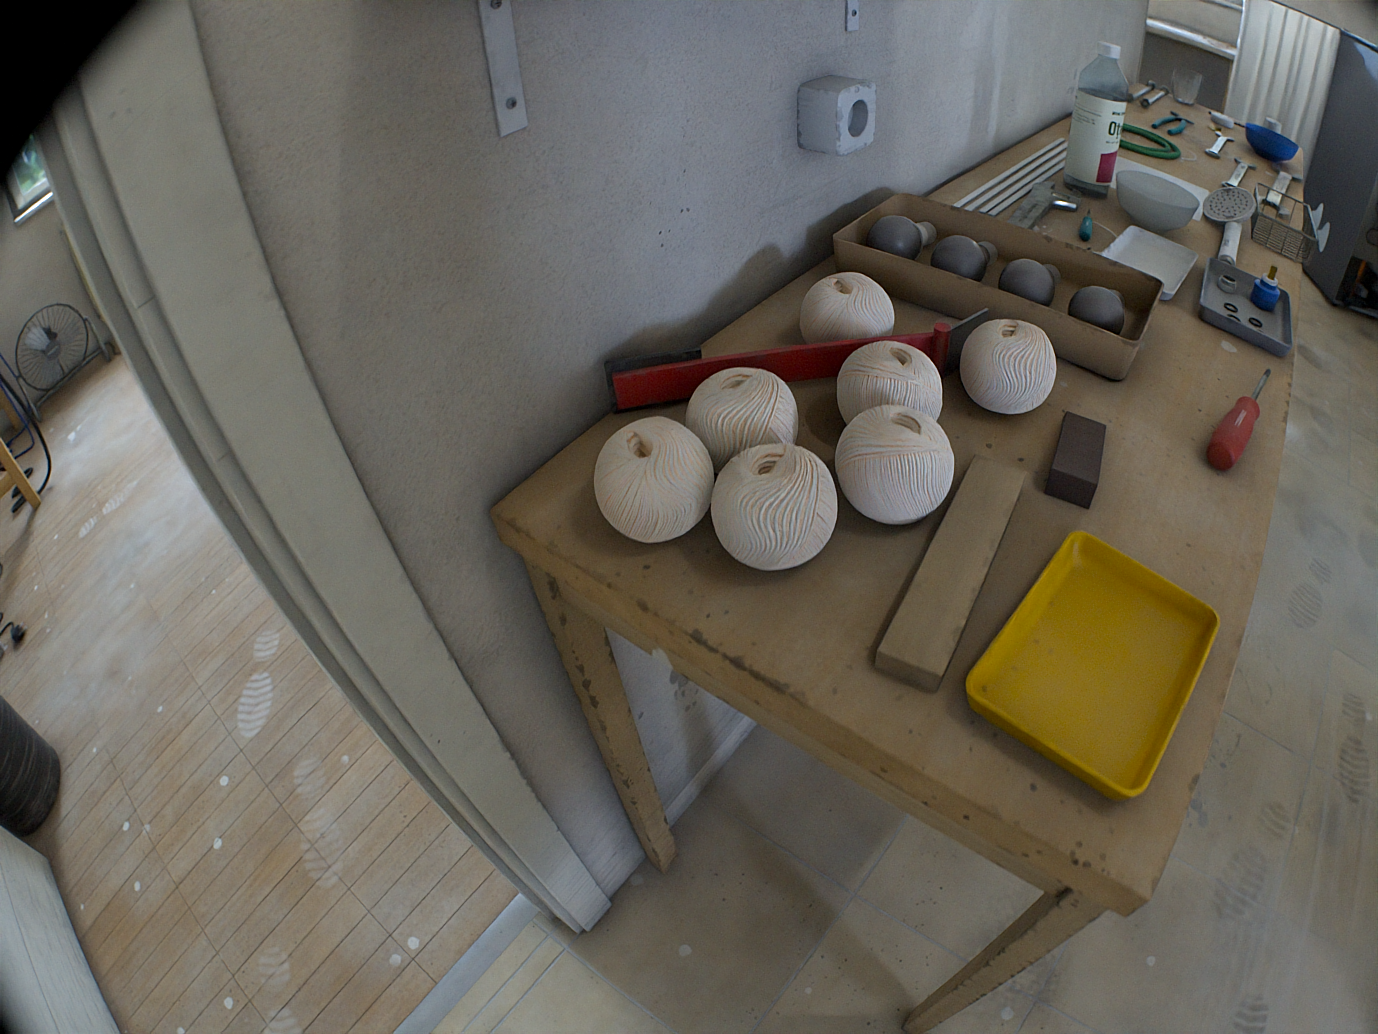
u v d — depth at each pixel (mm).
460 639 590
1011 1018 982
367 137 316
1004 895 1106
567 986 1032
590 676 703
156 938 1008
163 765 1237
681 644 483
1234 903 1052
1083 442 553
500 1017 996
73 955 904
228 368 311
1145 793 391
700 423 508
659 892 1129
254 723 1308
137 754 1249
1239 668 1340
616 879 1108
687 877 1144
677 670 559
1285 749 1221
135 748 1258
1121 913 378
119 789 1193
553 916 1094
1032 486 541
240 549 421
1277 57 2093
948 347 598
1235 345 681
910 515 493
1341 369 2055
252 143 262
